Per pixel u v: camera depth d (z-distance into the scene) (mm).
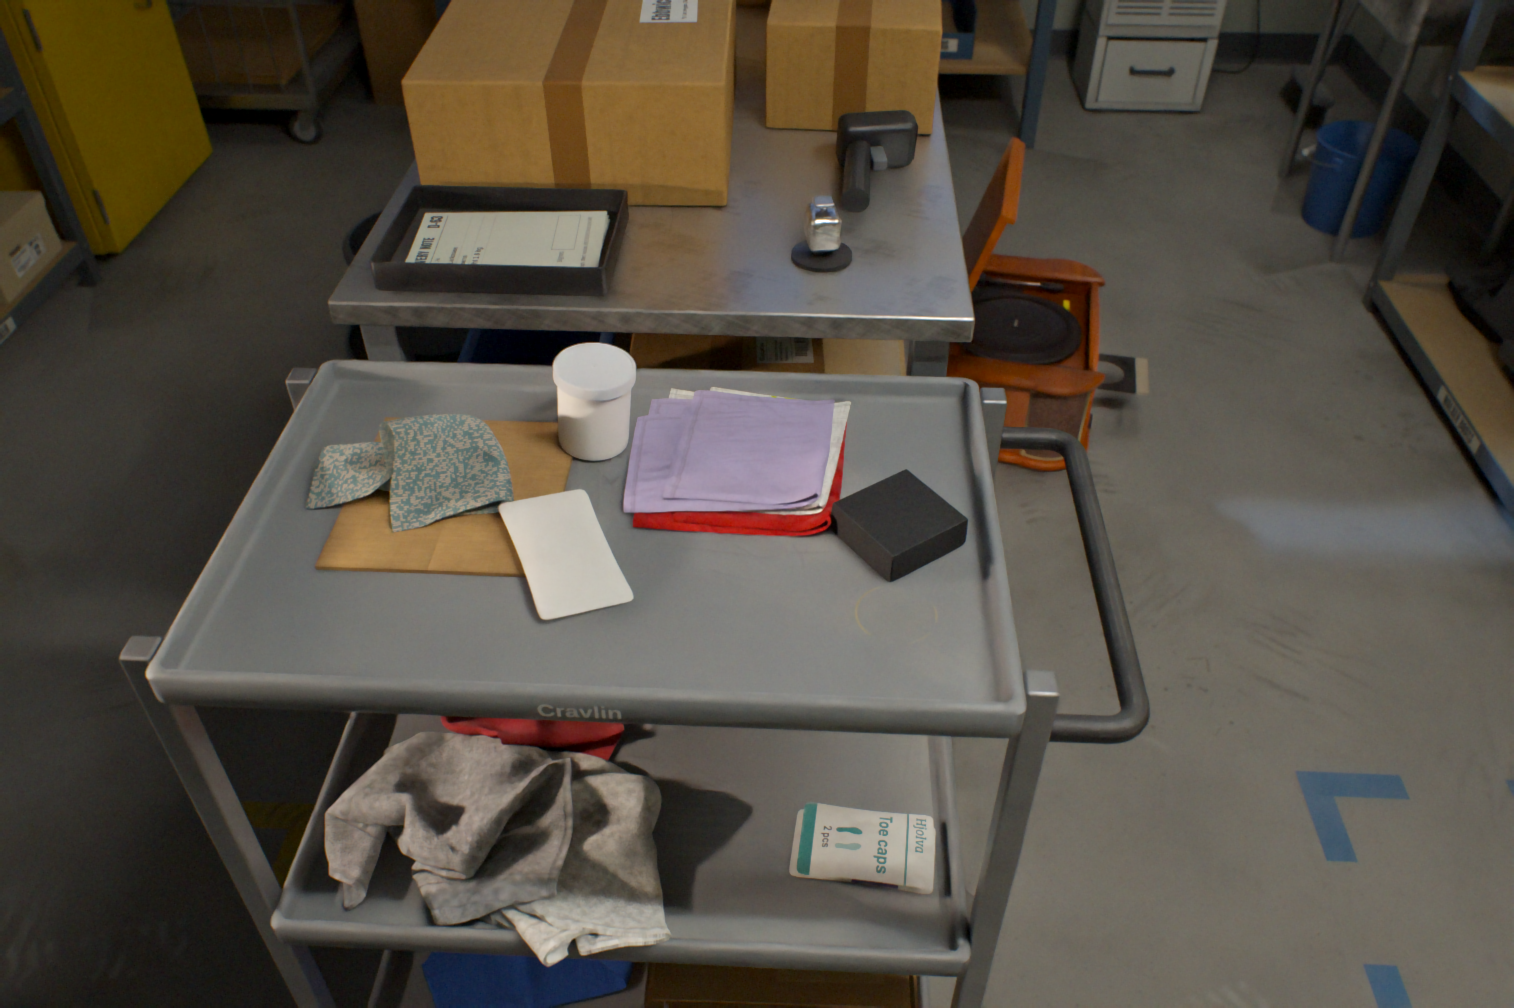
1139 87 3722
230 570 994
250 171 3479
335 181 3430
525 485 1077
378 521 1040
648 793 1203
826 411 1146
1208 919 1686
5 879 1736
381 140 3638
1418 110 3554
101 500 2373
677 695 870
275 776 1872
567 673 915
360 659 926
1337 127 3189
